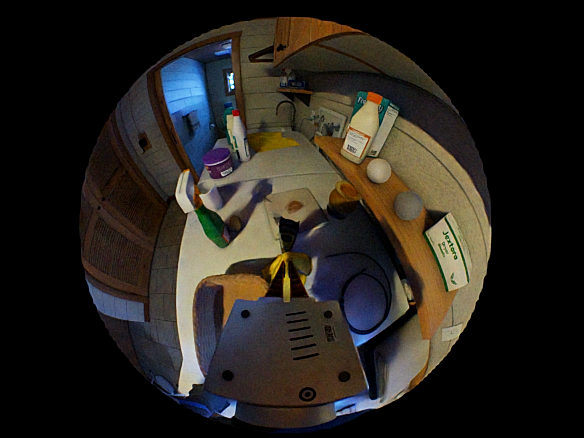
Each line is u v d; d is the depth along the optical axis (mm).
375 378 149
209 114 2195
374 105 183
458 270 93
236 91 835
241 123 446
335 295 289
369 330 227
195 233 366
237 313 72
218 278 231
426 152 199
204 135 2051
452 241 117
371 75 222
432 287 131
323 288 299
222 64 1326
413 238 191
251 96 935
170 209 1621
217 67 1355
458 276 89
